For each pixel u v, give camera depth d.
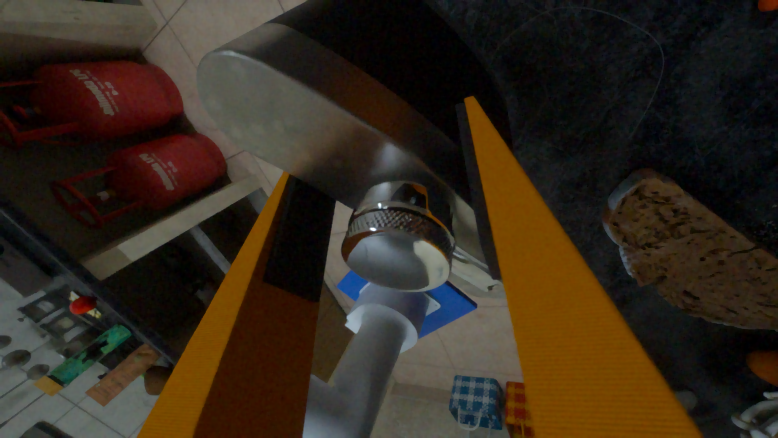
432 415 1.985
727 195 0.183
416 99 0.062
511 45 0.180
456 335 1.696
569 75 0.178
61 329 1.144
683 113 0.169
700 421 0.295
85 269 0.913
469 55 0.109
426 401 2.085
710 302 0.209
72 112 1.097
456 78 0.085
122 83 1.201
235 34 1.142
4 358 1.050
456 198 0.056
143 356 1.038
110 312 0.984
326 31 0.057
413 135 0.054
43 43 1.043
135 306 1.454
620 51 0.164
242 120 0.052
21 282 0.880
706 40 0.150
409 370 2.131
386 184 0.050
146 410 1.419
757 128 0.161
